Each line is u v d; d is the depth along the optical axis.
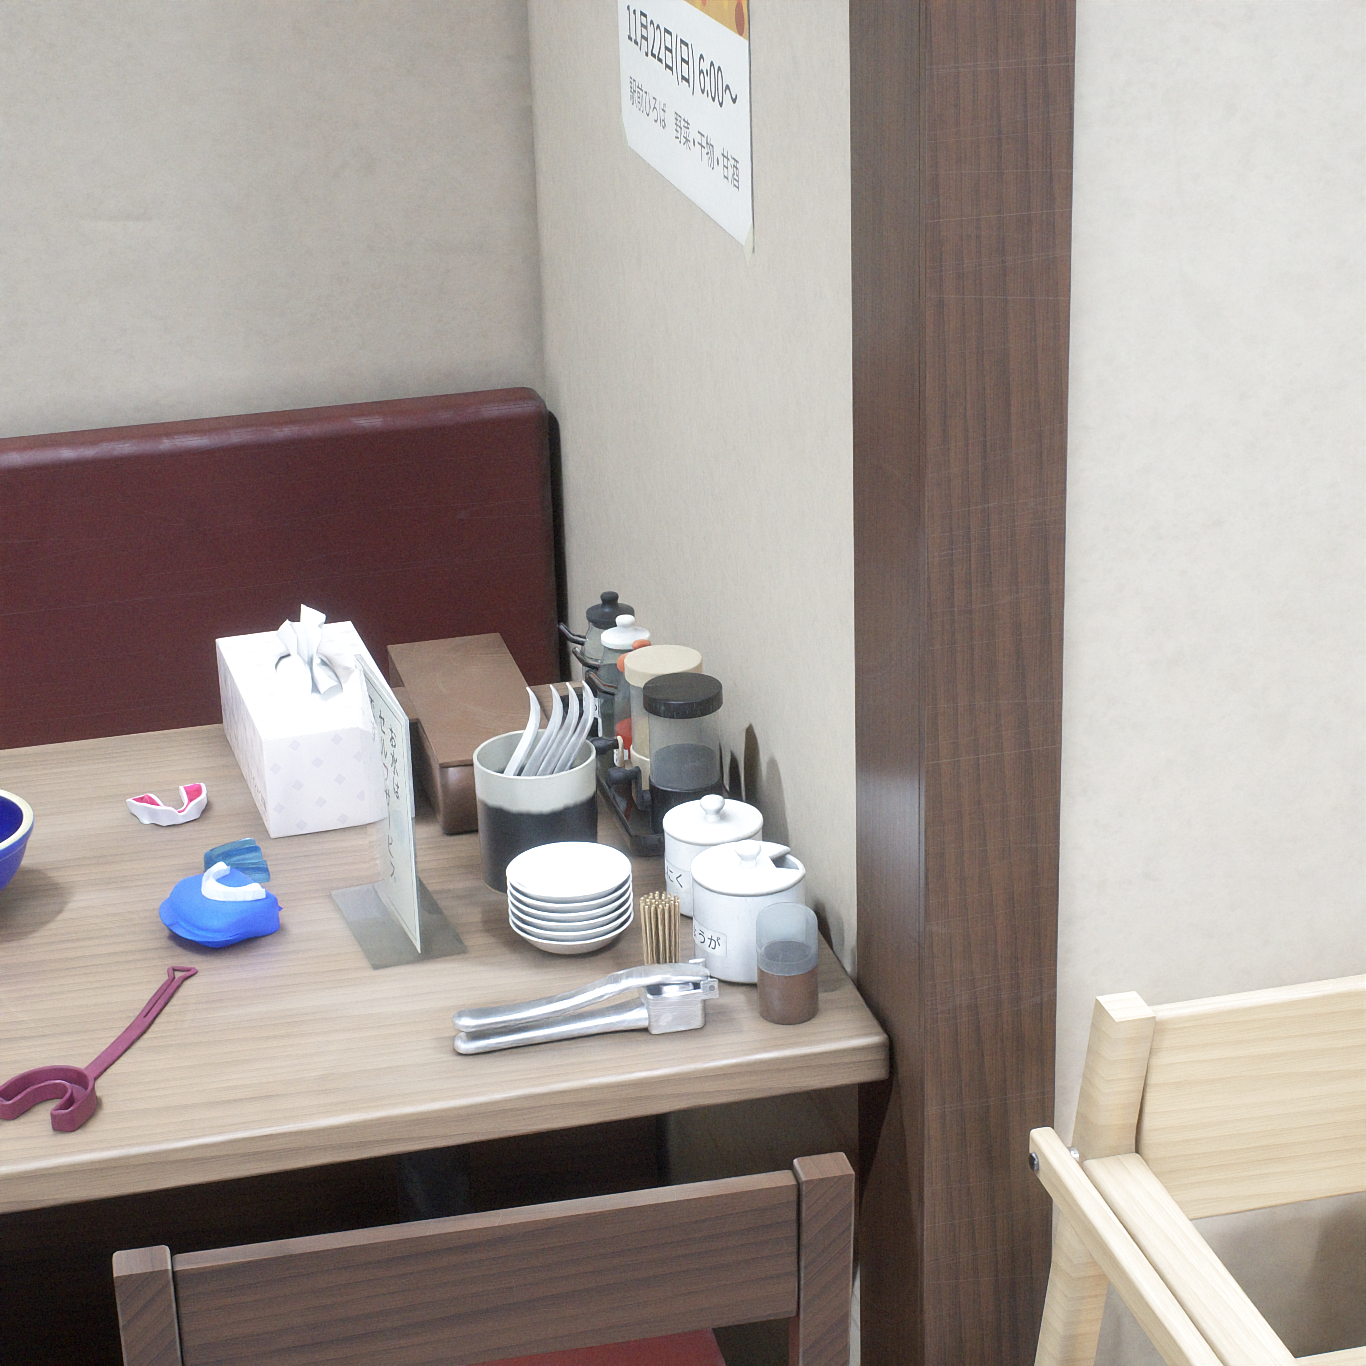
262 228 2.962
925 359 1.813
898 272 1.844
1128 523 1.899
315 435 2.968
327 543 3.010
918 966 1.980
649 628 2.736
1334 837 2.022
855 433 1.975
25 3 2.831
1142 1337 2.135
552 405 3.067
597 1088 2.011
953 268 1.795
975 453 1.842
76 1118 1.966
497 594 3.074
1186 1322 1.704
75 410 2.982
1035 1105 2.026
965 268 1.797
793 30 2.048
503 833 2.247
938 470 1.840
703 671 2.544
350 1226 2.883
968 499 1.852
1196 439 1.889
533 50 2.943
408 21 2.924
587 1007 2.103
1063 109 1.776
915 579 1.885
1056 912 1.975
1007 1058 2.007
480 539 3.048
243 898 2.207
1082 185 1.809
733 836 2.195
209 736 2.572
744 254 2.247
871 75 1.849
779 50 2.088
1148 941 2.015
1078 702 1.936
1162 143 1.812
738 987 2.124
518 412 3.011
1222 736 1.972
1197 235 1.839
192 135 2.913
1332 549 1.941
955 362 1.817
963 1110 2.014
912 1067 2.022
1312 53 1.814
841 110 1.961
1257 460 1.905
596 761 2.486
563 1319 1.748
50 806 2.447
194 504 2.962
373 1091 2.004
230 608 3.010
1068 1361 1.982
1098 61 1.783
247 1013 2.110
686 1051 2.041
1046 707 1.918
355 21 2.912
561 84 2.831
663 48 2.411
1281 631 1.954
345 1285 1.704
